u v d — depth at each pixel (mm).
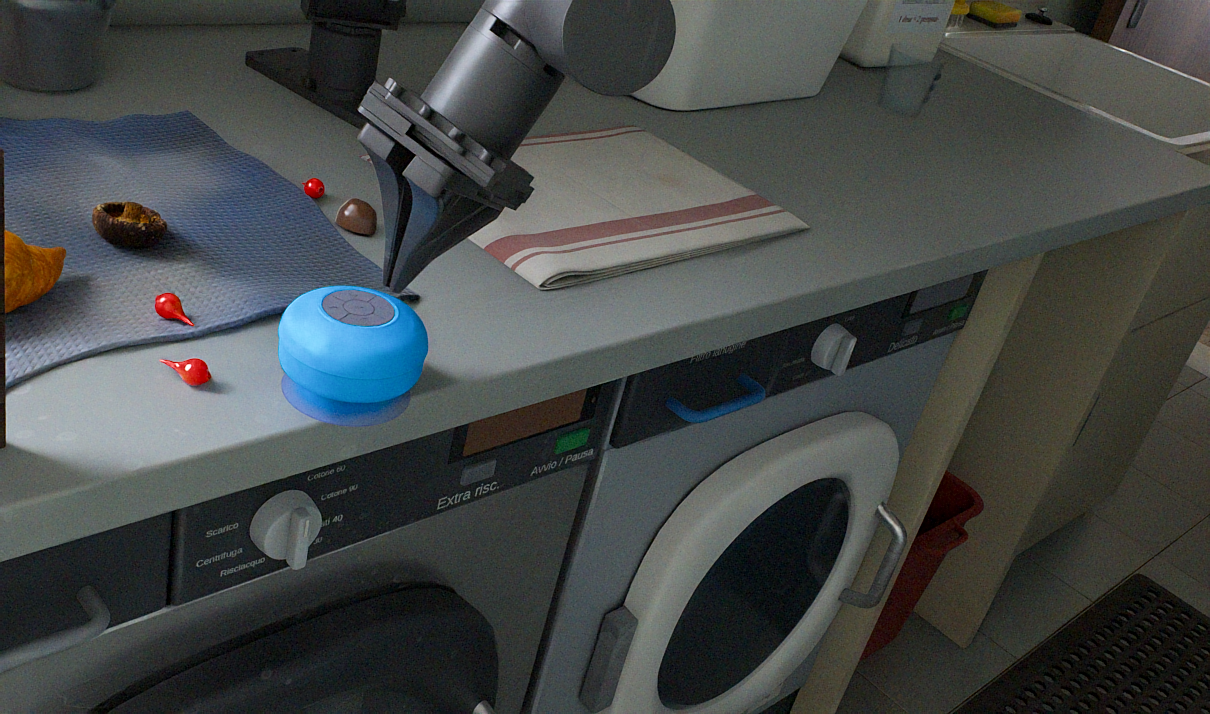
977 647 2098
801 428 1270
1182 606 2338
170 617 782
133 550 723
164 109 1006
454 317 817
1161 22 2546
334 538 845
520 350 799
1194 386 3284
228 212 868
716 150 1241
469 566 989
